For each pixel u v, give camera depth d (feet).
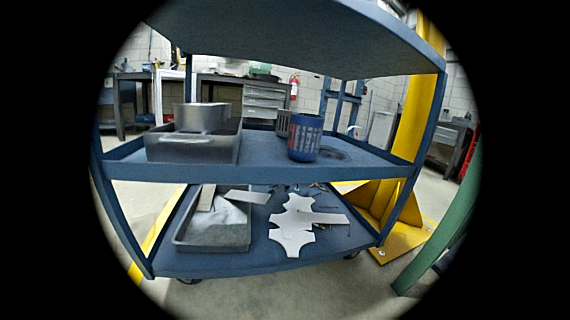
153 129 0.907
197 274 1.052
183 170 0.733
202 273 1.061
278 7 0.740
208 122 0.977
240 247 1.395
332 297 1.401
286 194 2.626
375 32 0.812
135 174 0.659
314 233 1.833
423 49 0.848
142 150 1.043
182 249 1.265
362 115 10.459
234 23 0.967
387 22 0.714
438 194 4.175
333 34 0.988
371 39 0.920
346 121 10.273
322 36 1.056
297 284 1.543
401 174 1.261
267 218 1.995
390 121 9.135
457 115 6.101
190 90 1.961
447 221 1.035
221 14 0.830
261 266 1.322
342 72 2.012
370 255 1.995
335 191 2.820
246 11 0.800
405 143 2.238
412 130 2.123
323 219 2.009
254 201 1.975
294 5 0.705
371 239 1.780
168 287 1.186
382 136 9.809
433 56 0.896
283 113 2.001
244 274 1.190
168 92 6.772
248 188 2.478
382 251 1.971
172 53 3.651
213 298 1.231
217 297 1.253
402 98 9.755
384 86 10.085
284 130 2.070
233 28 1.053
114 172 0.615
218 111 1.048
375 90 10.000
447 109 6.535
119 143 4.682
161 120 3.778
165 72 3.431
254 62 6.640
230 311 1.145
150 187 2.751
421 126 2.026
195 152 0.917
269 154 1.385
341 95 2.596
